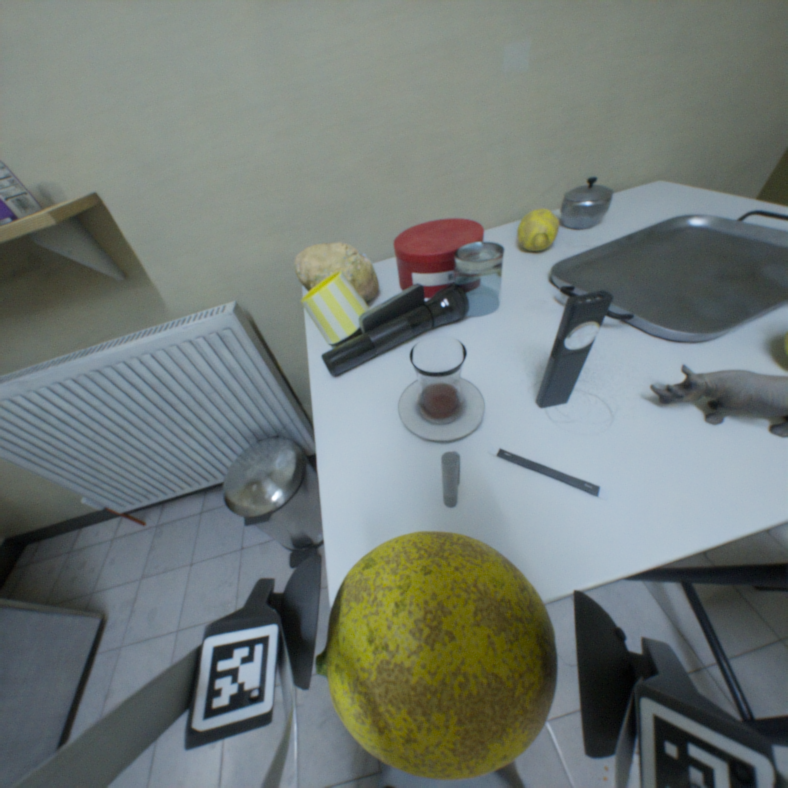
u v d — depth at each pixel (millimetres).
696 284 428
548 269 542
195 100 478
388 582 104
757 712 584
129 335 675
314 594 95
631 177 715
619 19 510
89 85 441
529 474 294
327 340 495
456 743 81
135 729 54
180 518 1199
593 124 619
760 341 341
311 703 745
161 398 758
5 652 712
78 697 851
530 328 441
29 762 690
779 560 733
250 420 882
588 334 263
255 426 905
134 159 512
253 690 71
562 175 680
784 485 240
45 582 1128
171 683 62
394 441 355
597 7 494
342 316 457
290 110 511
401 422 372
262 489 765
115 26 408
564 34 511
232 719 67
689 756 53
